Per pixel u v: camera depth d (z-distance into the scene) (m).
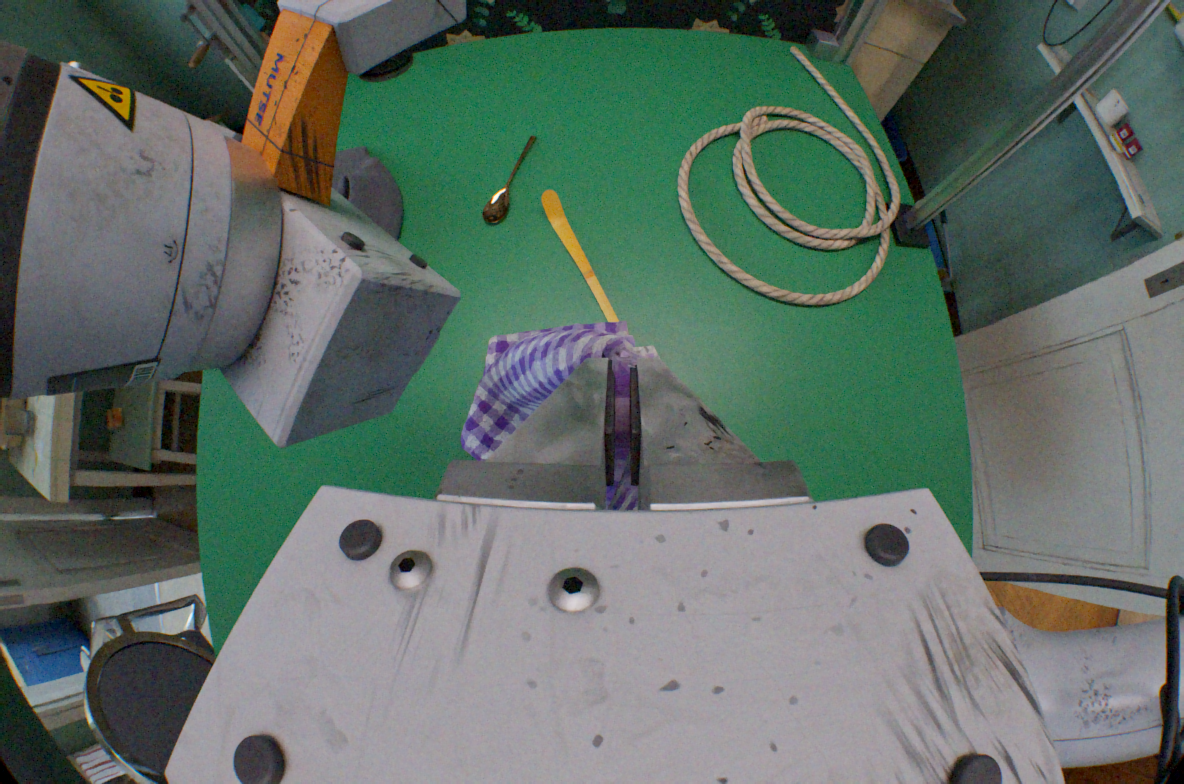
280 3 0.054
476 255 0.403
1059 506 0.531
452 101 0.457
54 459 0.405
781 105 0.445
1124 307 0.336
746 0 0.419
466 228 0.411
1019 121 0.193
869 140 0.424
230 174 0.055
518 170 0.425
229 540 0.339
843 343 0.373
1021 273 0.768
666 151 0.427
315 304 0.071
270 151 0.068
